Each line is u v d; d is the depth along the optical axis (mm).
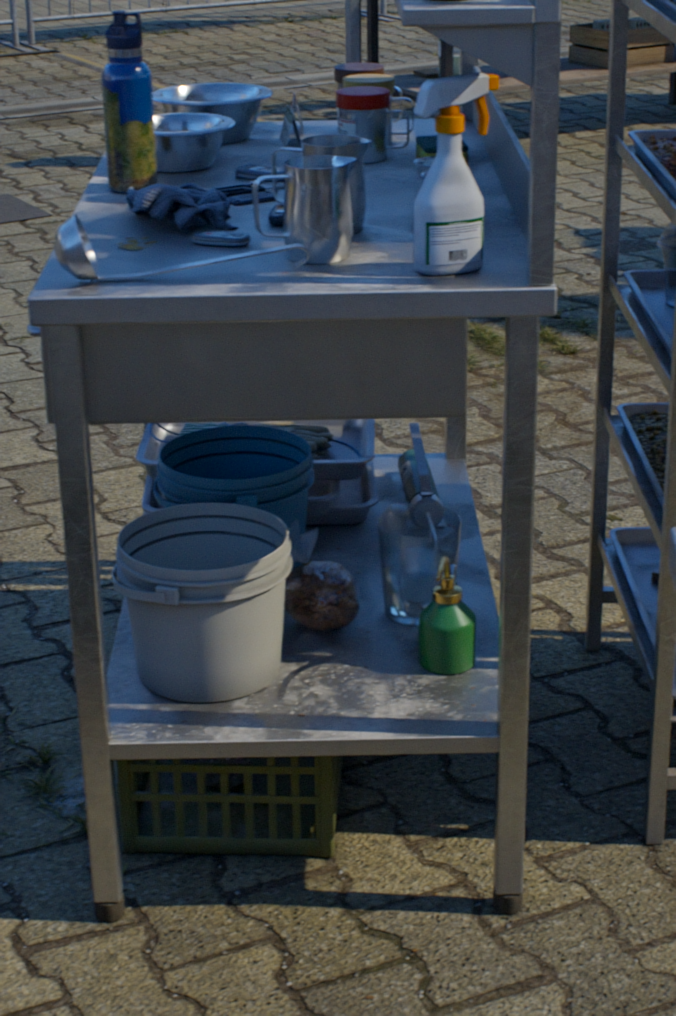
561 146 7062
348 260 2152
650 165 2578
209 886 2447
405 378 2114
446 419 3150
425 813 2608
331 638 2534
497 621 2575
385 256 2166
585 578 3344
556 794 2650
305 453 2707
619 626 3163
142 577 2299
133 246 2228
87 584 2183
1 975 2273
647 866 2476
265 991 2235
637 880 2444
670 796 2639
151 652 2358
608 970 2263
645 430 2811
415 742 2276
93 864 2338
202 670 2340
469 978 2253
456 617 2404
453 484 3063
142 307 2032
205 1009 2209
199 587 2282
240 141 2838
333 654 2489
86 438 2115
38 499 3751
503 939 2328
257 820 2587
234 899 2420
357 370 2110
